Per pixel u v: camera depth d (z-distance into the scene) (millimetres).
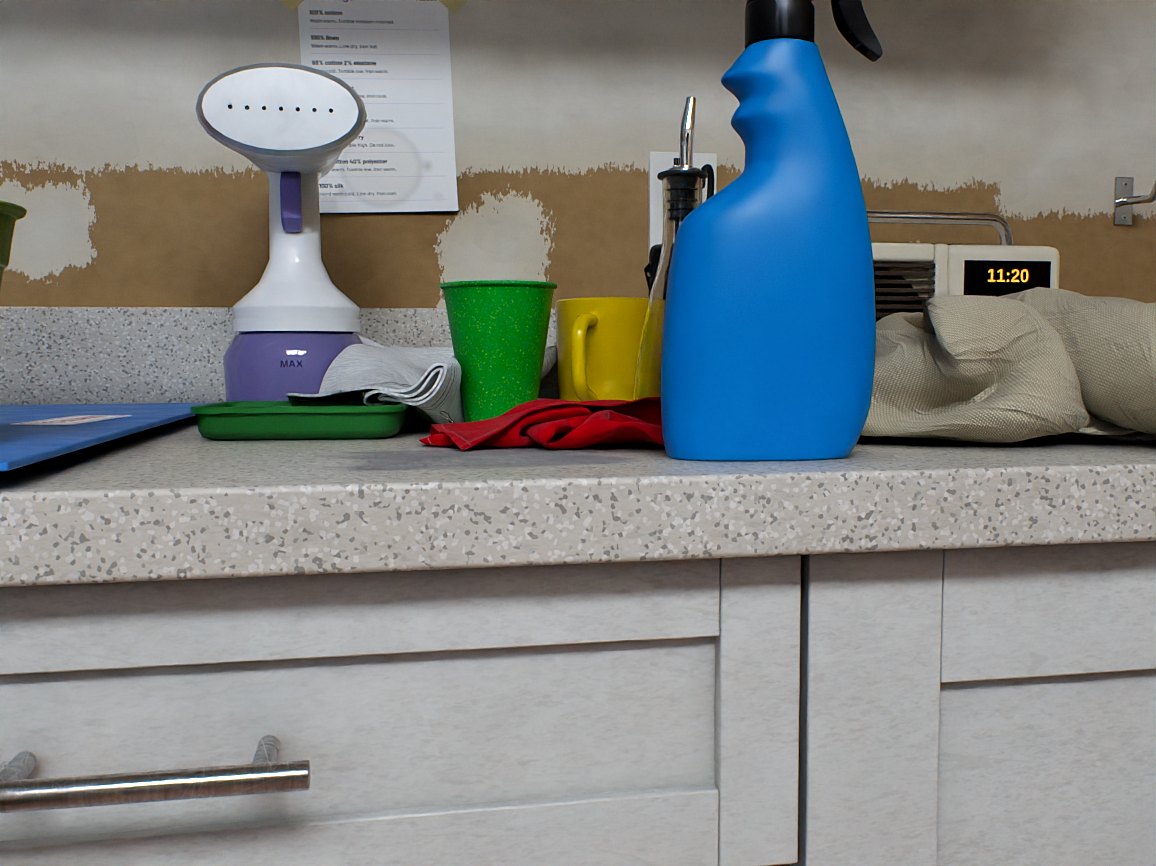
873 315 537
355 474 477
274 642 464
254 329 838
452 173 1023
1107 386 589
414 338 1012
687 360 529
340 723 480
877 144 1101
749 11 531
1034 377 583
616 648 500
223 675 469
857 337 530
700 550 470
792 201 520
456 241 1031
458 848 486
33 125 955
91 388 963
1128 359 577
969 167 1122
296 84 780
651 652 504
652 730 507
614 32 1044
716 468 496
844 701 515
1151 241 1167
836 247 523
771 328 522
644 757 507
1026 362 597
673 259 539
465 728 490
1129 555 538
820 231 521
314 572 441
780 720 510
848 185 527
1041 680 543
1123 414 589
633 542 464
